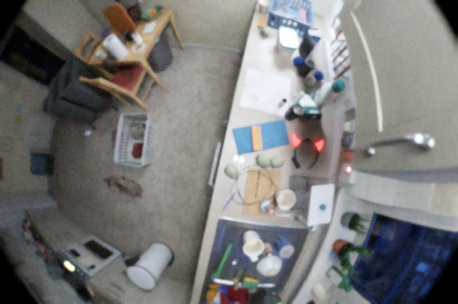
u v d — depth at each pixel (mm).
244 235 695
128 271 937
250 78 812
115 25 924
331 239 564
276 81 811
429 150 77
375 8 137
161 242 1544
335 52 779
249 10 1102
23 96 790
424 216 186
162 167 1654
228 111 1729
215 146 1683
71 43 898
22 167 921
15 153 745
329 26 835
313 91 807
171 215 1590
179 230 1568
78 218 1539
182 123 1713
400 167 130
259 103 794
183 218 1587
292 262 686
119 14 792
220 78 1778
